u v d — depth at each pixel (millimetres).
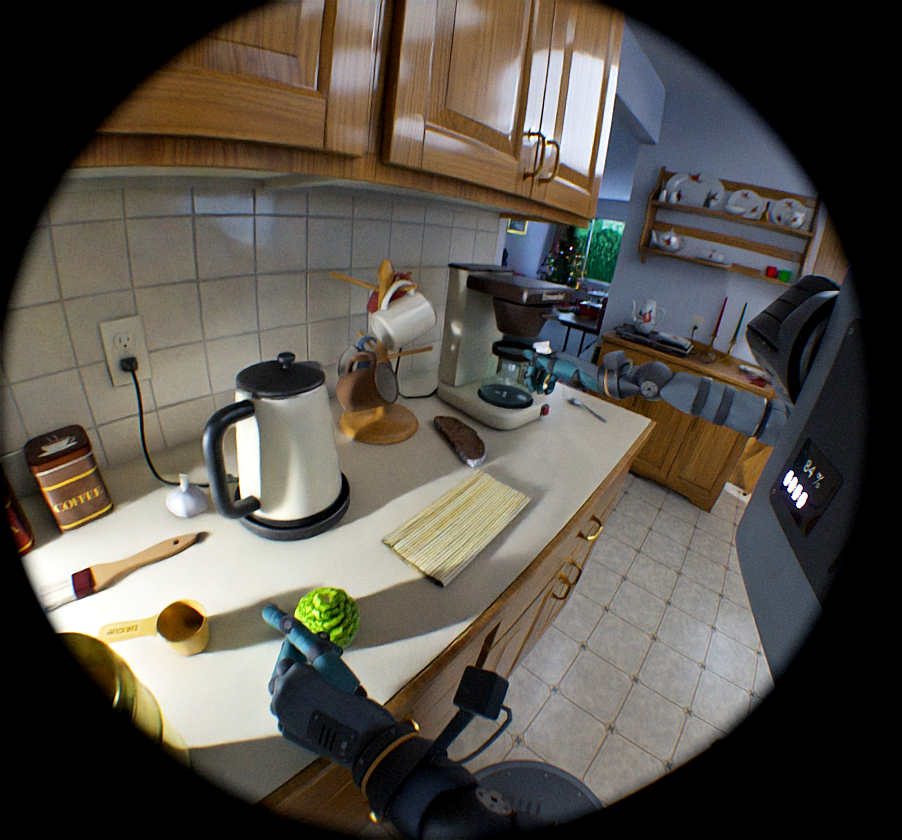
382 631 402
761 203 1682
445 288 1076
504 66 501
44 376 454
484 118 520
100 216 439
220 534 496
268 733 283
